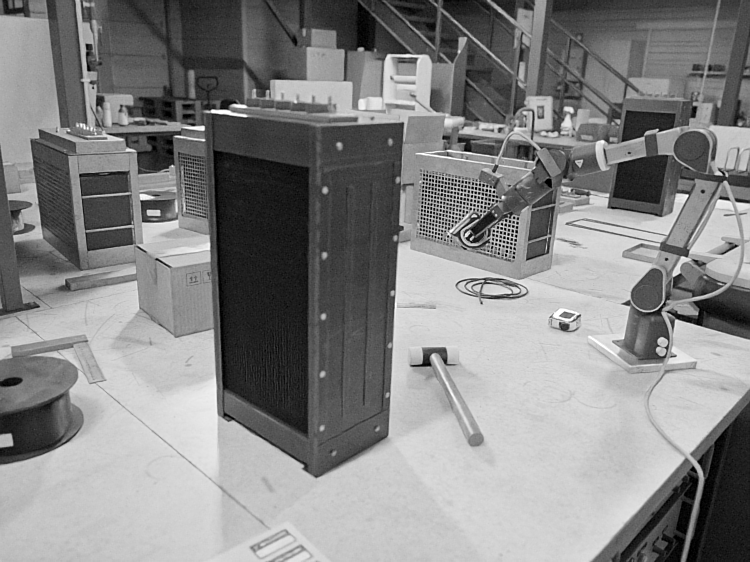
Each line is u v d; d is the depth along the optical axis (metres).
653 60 8.975
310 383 0.818
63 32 3.025
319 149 0.717
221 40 9.876
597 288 1.686
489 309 1.502
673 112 2.505
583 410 1.058
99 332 1.288
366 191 0.794
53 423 0.904
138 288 1.398
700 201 1.131
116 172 1.691
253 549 0.721
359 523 0.772
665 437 0.979
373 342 0.878
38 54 3.121
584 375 1.184
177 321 1.268
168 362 1.170
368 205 0.803
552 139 5.640
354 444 0.898
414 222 1.955
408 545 0.739
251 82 9.773
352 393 0.870
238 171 0.843
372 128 0.773
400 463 0.894
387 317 0.886
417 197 1.927
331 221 0.760
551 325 1.403
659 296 1.190
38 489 0.810
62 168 1.631
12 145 3.256
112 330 1.300
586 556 0.733
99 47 9.778
